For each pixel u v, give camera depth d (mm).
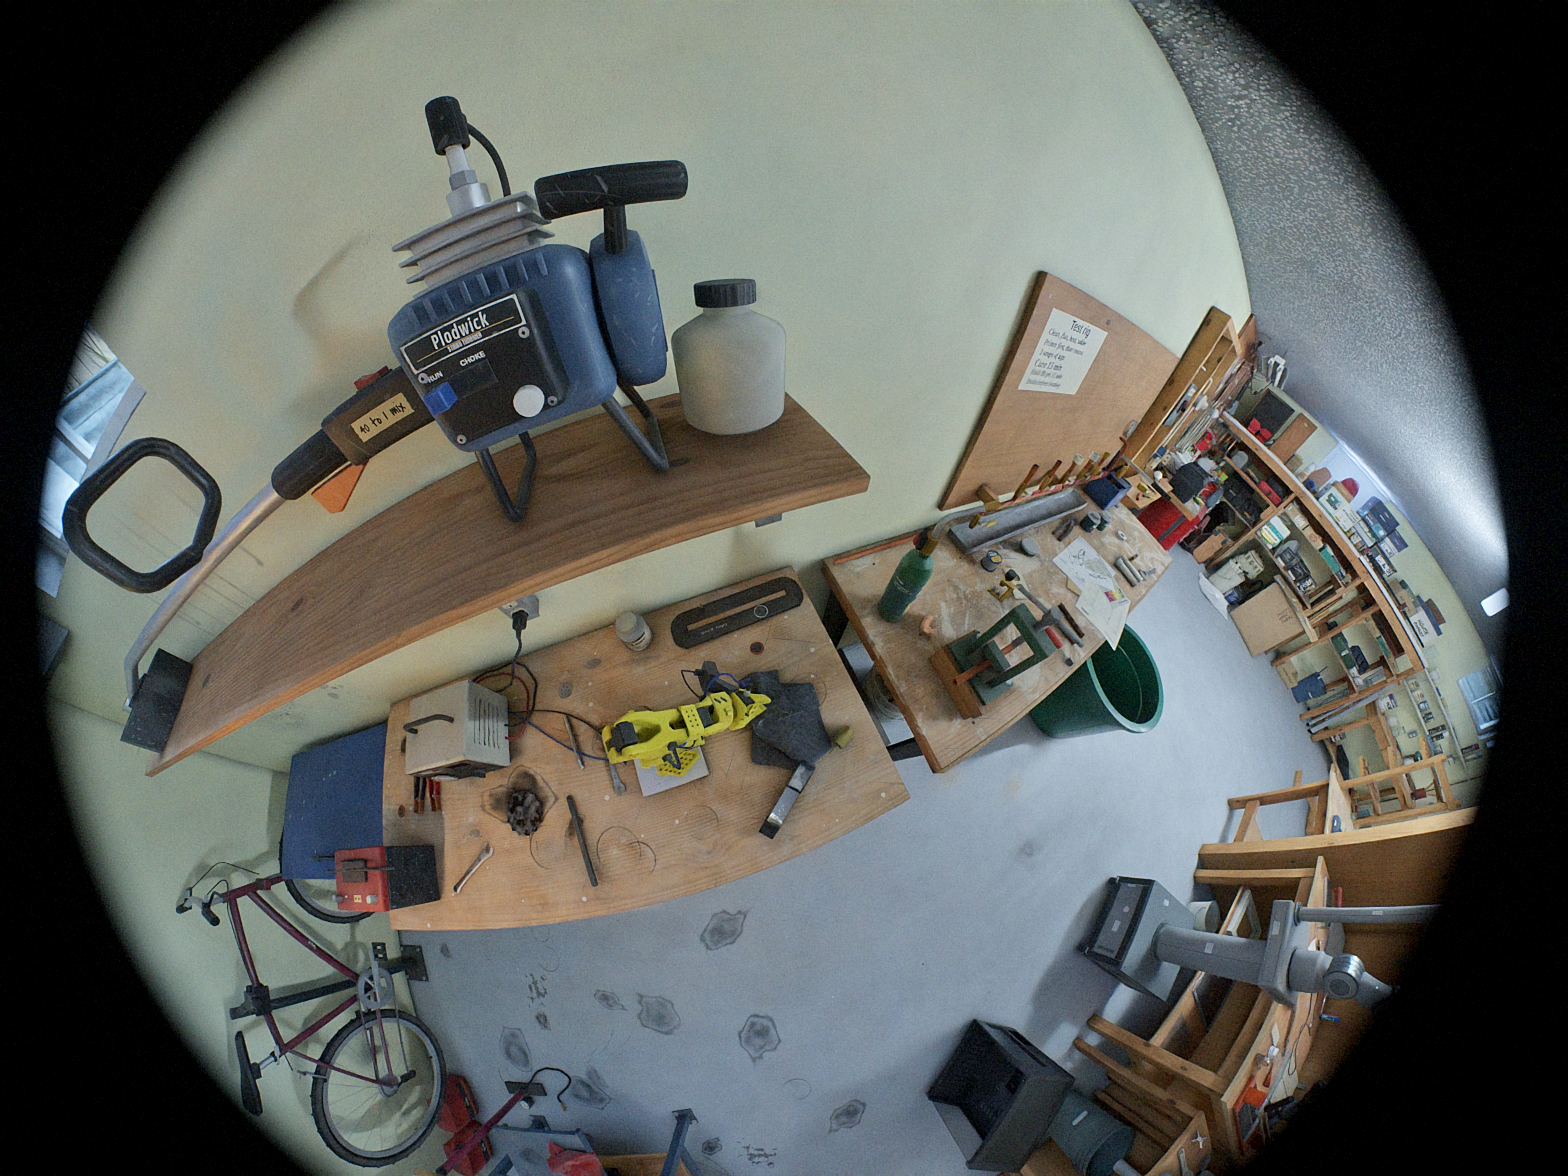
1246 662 1444
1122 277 342
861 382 475
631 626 642
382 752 523
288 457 99
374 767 495
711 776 567
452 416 121
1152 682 985
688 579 733
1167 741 1235
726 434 274
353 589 201
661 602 762
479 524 242
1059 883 949
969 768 1321
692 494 252
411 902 287
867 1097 486
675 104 114
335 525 249
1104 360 540
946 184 220
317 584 205
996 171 198
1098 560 906
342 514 248
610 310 147
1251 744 1043
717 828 515
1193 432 1140
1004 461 787
